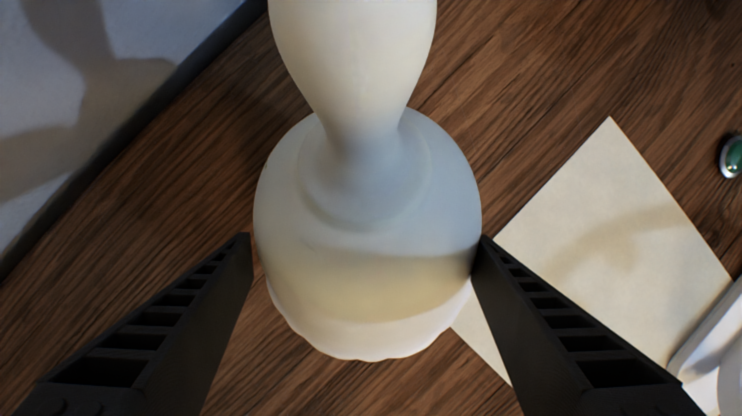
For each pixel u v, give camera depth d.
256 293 0.242
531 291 0.113
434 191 0.116
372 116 0.074
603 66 0.260
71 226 0.227
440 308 0.140
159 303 0.098
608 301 0.270
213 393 0.243
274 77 0.236
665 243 0.273
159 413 0.074
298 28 0.056
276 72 0.236
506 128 0.254
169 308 0.094
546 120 0.257
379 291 0.117
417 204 0.110
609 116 0.261
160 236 0.234
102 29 0.168
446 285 0.128
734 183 0.278
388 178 0.104
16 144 0.178
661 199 0.270
